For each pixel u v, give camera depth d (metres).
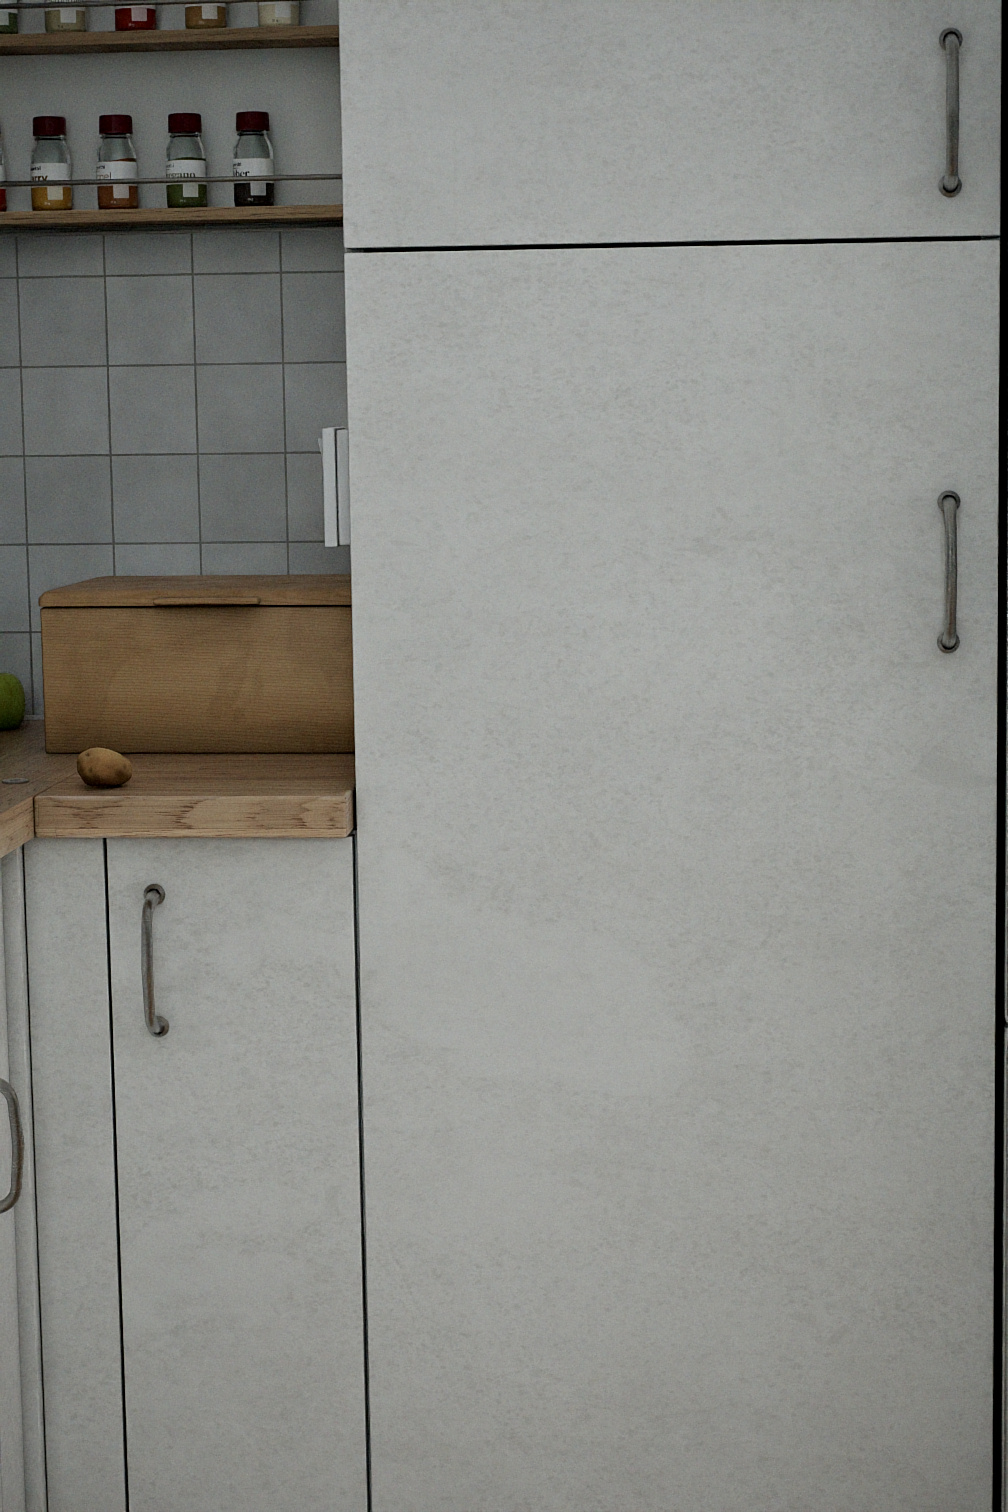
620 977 2.778
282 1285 2.850
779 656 2.724
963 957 2.744
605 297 2.697
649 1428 2.832
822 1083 2.772
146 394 3.331
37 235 3.318
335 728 3.042
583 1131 2.801
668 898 2.764
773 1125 2.782
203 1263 2.855
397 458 2.735
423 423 2.728
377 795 2.778
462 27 2.678
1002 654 2.760
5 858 2.805
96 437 3.342
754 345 2.690
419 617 2.752
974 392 2.676
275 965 2.809
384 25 2.685
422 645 2.755
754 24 2.653
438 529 2.740
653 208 2.683
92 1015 2.833
